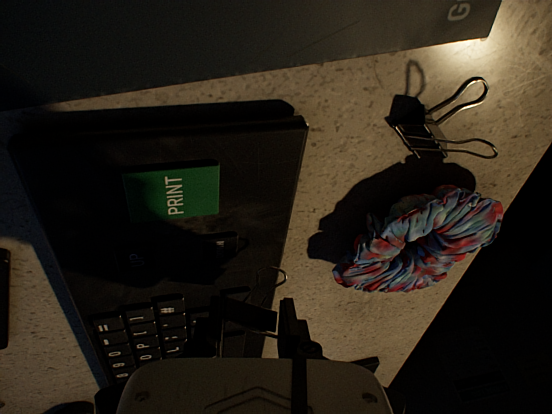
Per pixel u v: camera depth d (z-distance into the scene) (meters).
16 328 0.303
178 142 0.199
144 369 0.183
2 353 0.322
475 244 0.310
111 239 0.237
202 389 0.173
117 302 0.282
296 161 0.224
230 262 0.277
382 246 0.285
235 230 0.255
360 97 0.221
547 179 1.704
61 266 0.244
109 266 0.254
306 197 0.268
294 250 0.307
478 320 1.357
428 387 1.227
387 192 0.282
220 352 0.233
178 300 0.288
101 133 0.193
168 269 0.268
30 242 0.245
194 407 0.165
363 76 0.212
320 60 0.196
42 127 0.194
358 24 0.187
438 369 1.259
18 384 0.362
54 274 0.269
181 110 0.203
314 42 0.189
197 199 0.224
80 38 0.167
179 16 0.169
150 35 0.172
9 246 0.243
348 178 0.264
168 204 0.222
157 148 0.199
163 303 0.287
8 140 0.189
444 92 0.230
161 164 0.207
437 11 0.191
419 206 0.265
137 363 0.351
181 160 0.207
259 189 0.234
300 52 0.191
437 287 0.400
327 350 0.452
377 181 0.271
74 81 0.179
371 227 0.278
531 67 0.231
